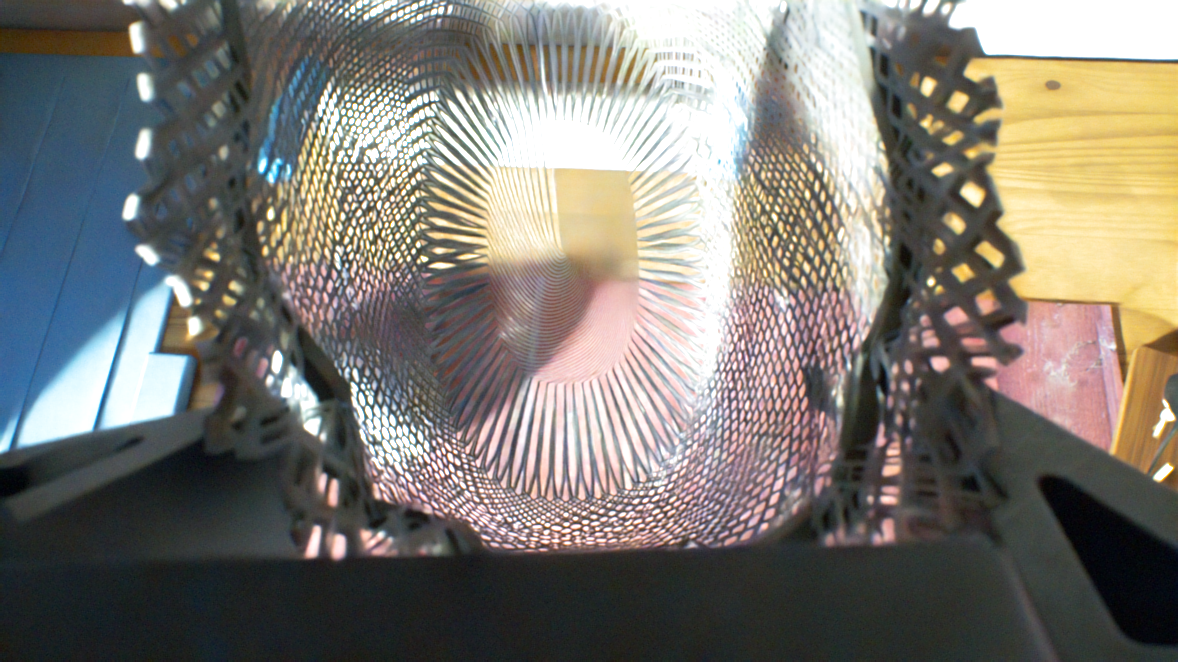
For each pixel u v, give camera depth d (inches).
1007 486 3.04
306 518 3.08
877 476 3.45
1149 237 21.89
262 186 4.09
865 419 3.65
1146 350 20.59
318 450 3.23
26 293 22.72
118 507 2.62
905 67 3.77
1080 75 23.75
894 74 3.92
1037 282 21.61
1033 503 2.96
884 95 3.96
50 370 21.89
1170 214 22.10
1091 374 20.64
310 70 5.90
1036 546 2.81
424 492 7.05
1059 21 22.94
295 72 5.39
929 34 3.47
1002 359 3.07
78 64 25.40
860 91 4.29
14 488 2.87
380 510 3.74
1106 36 23.31
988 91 3.34
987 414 3.02
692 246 9.80
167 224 3.10
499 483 9.42
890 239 4.07
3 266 23.06
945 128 3.46
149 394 21.13
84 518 2.46
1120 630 3.06
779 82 6.33
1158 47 23.53
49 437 21.24
